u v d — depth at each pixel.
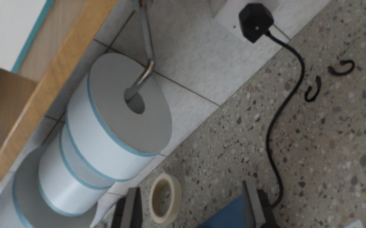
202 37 0.612
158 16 0.559
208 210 0.726
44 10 0.314
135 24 0.561
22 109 0.307
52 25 0.295
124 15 0.544
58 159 0.527
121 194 0.968
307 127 0.594
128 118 0.474
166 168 0.869
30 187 0.597
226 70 0.688
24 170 0.604
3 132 0.341
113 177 0.492
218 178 0.725
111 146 0.452
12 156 0.348
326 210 0.536
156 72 0.650
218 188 0.719
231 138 0.724
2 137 0.340
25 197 0.583
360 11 0.569
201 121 0.797
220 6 0.533
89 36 0.262
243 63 0.684
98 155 0.465
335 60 0.583
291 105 0.629
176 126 0.790
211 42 0.625
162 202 0.850
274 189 0.616
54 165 0.535
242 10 0.533
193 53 0.635
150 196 0.854
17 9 0.307
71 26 0.255
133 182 0.934
